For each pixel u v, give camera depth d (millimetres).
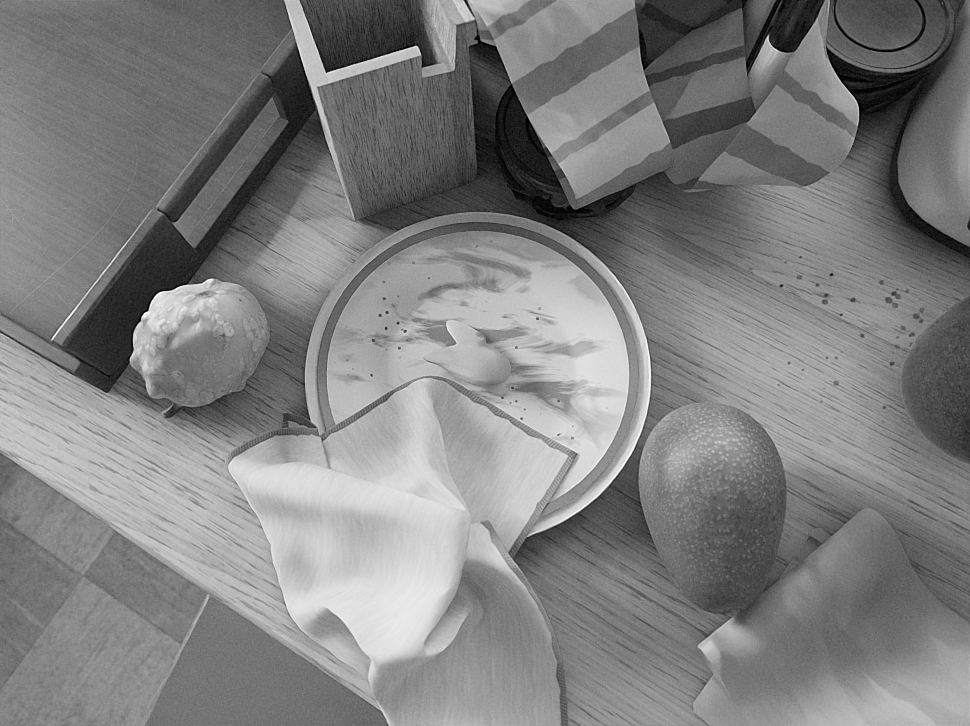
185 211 437
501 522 367
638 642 366
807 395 406
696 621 369
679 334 418
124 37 478
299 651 367
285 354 416
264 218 443
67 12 485
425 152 407
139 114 459
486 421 396
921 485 390
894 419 401
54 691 1042
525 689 357
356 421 389
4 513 1121
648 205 444
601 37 351
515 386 403
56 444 401
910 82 428
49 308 418
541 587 375
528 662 358
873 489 389
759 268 430
